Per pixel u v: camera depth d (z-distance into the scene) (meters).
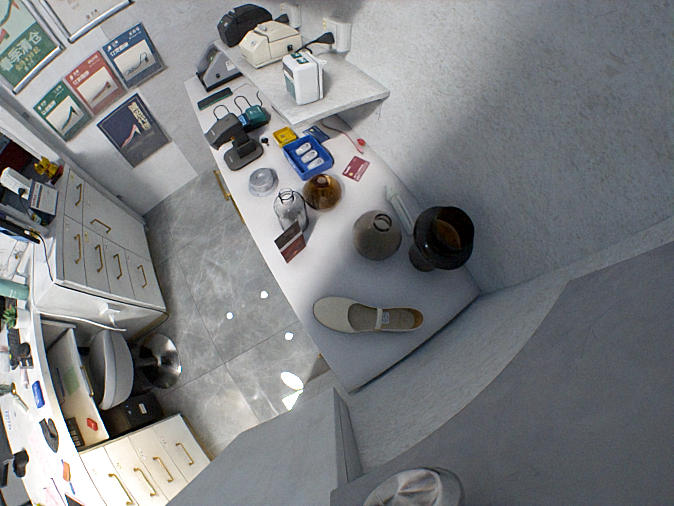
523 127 0.264
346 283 0.608
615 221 0.180
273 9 0.590
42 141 0.494
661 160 0.084
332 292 0.601
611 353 0.051
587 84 0.129
